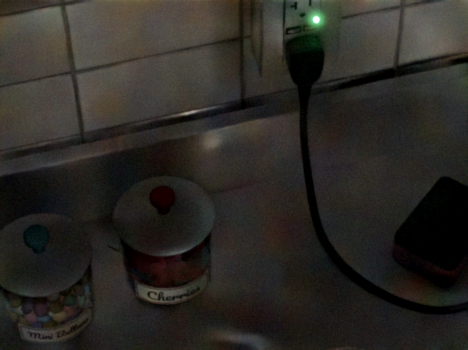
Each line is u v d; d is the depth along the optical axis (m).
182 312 1.117
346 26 1.138
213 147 1.158
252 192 1.209
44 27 1.039
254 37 1.101
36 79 1.083
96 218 1.186
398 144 1.232
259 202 1.200
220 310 1.118
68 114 1.122
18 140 1.128
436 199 1.158
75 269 1.035
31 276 1.030
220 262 1.153
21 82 1.080
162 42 1.089
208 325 1.107
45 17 1.032
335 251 1.150
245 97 1.171
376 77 1.201
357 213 1.190
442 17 1.165
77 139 1.149
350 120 1.184
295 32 1.072
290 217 1.188
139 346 1.093
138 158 1.140
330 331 1.101
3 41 1.038
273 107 1.158
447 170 1.225
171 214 1.070
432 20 1.164
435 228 1.136
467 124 1.239
